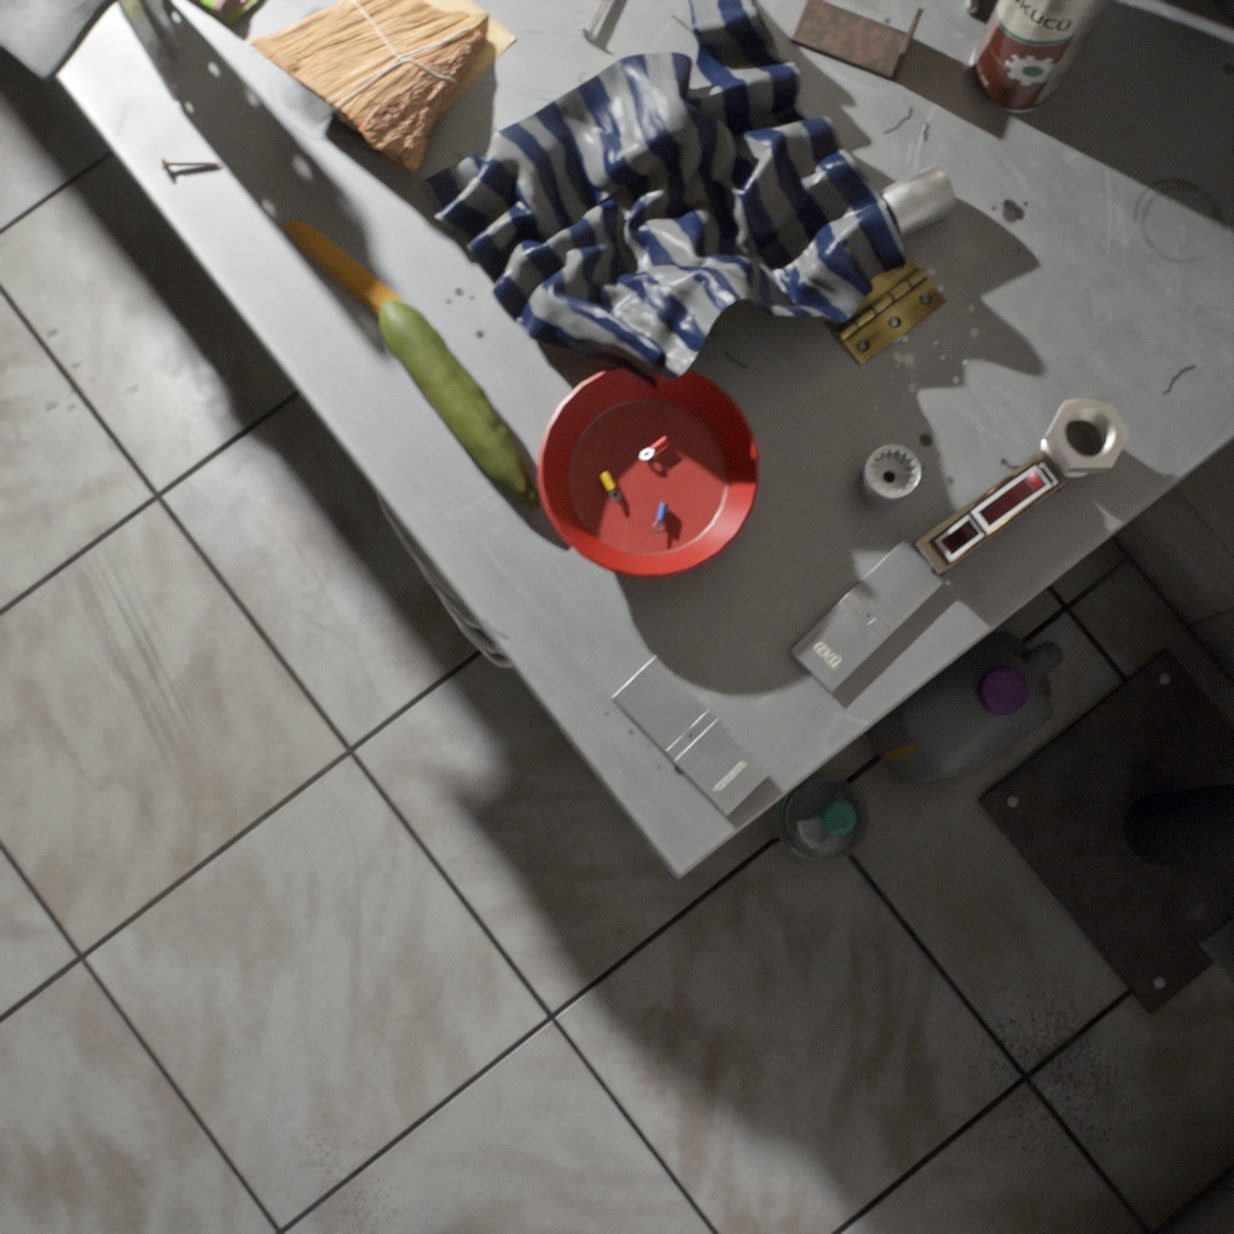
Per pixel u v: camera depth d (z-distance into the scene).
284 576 1.997
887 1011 1.929
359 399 1.123
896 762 1.892
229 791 1.961
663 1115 1.911
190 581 1.996
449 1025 1.924
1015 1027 1.927
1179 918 1.933
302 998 1.928
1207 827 1.676
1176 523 1.827
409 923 1.940
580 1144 1.906
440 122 1.151
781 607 1.104
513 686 1.980
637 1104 1.913
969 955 1.938
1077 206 1.144
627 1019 1.926
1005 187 1.146
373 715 1.974
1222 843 1.645
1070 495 1.116
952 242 1.140
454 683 1.980
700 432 1.105
